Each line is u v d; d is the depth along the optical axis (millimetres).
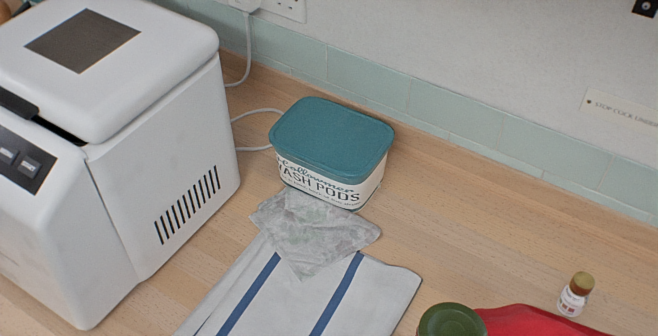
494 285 848
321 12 938
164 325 810
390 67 931
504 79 828
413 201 951
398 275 838
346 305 824
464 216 931
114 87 674
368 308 813
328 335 794
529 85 812
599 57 732
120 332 804
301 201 931
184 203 842
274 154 1022
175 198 820
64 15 771
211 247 895
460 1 789
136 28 750
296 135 911
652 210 825
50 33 744
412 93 934
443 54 859
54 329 807
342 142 900
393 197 957
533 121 846
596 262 873
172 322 813
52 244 665
